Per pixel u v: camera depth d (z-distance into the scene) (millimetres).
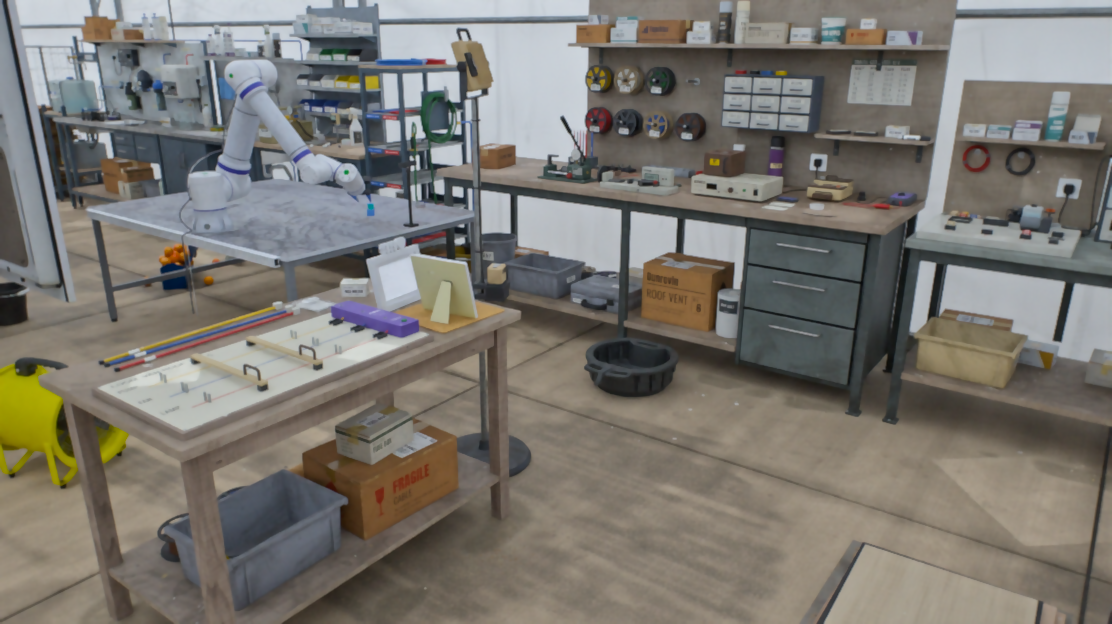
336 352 2260
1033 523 2877
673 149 4638
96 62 8110
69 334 4673
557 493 3055
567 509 2951
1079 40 3702
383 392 2290
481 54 2847
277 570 2228
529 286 4776
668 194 4014
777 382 4057
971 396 3906
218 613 1959
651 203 4003
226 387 2030
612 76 4723
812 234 3615
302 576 2293
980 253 3211
